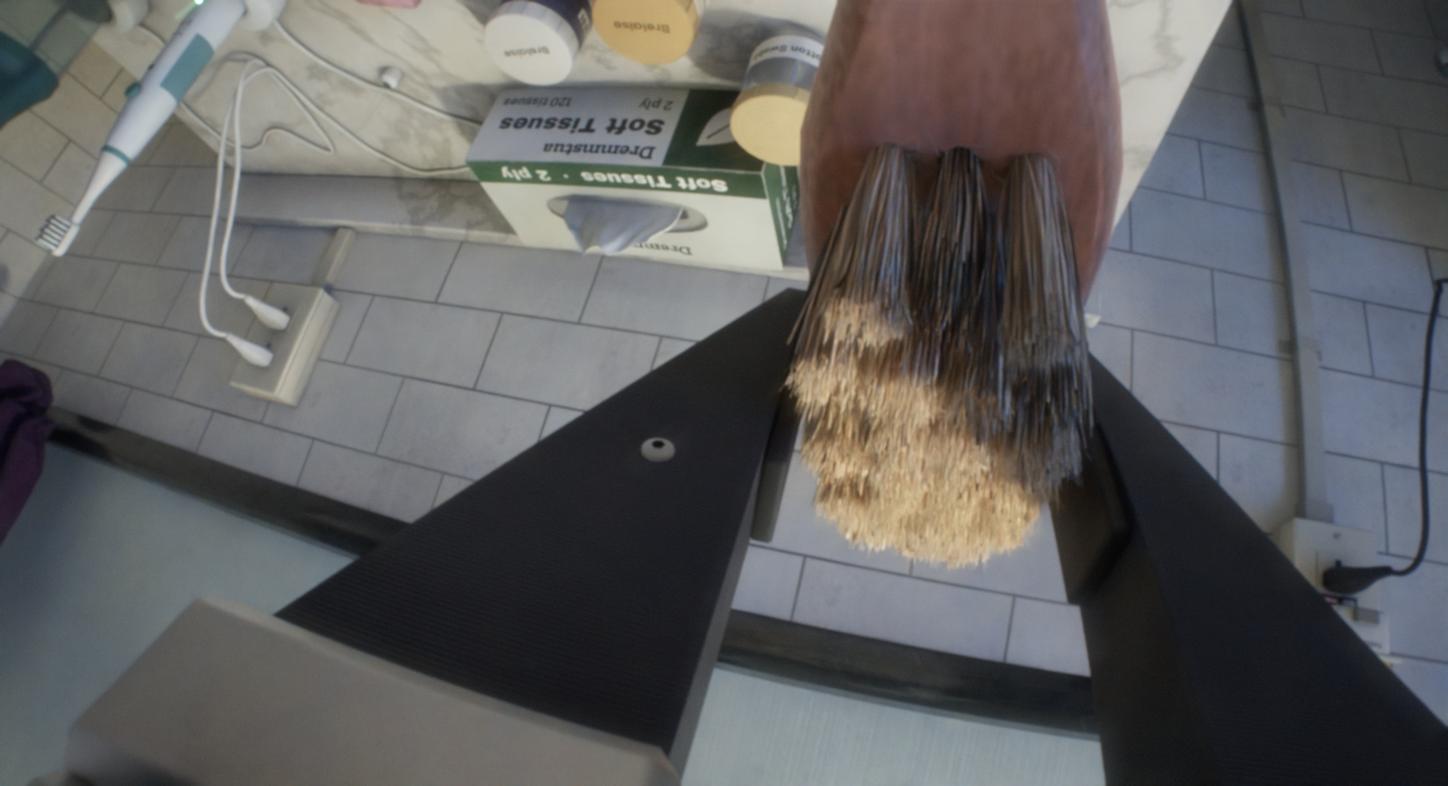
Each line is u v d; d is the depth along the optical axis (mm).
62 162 767
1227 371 502
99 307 712
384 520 551
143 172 795
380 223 650
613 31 382
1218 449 482
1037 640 456
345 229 665
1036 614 462
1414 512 438
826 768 456
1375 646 360
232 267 693
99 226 770
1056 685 439
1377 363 484
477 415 577
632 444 54
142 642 556
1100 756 430
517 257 631
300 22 472
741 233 507
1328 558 407
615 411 58
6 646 574
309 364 614
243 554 574
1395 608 417
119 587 581
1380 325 495
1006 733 447
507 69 429
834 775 453
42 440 594
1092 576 57
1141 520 53
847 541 500
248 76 514
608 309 596
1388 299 502
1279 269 527
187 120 633
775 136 411
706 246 535
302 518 550
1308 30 620
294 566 563
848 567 493
